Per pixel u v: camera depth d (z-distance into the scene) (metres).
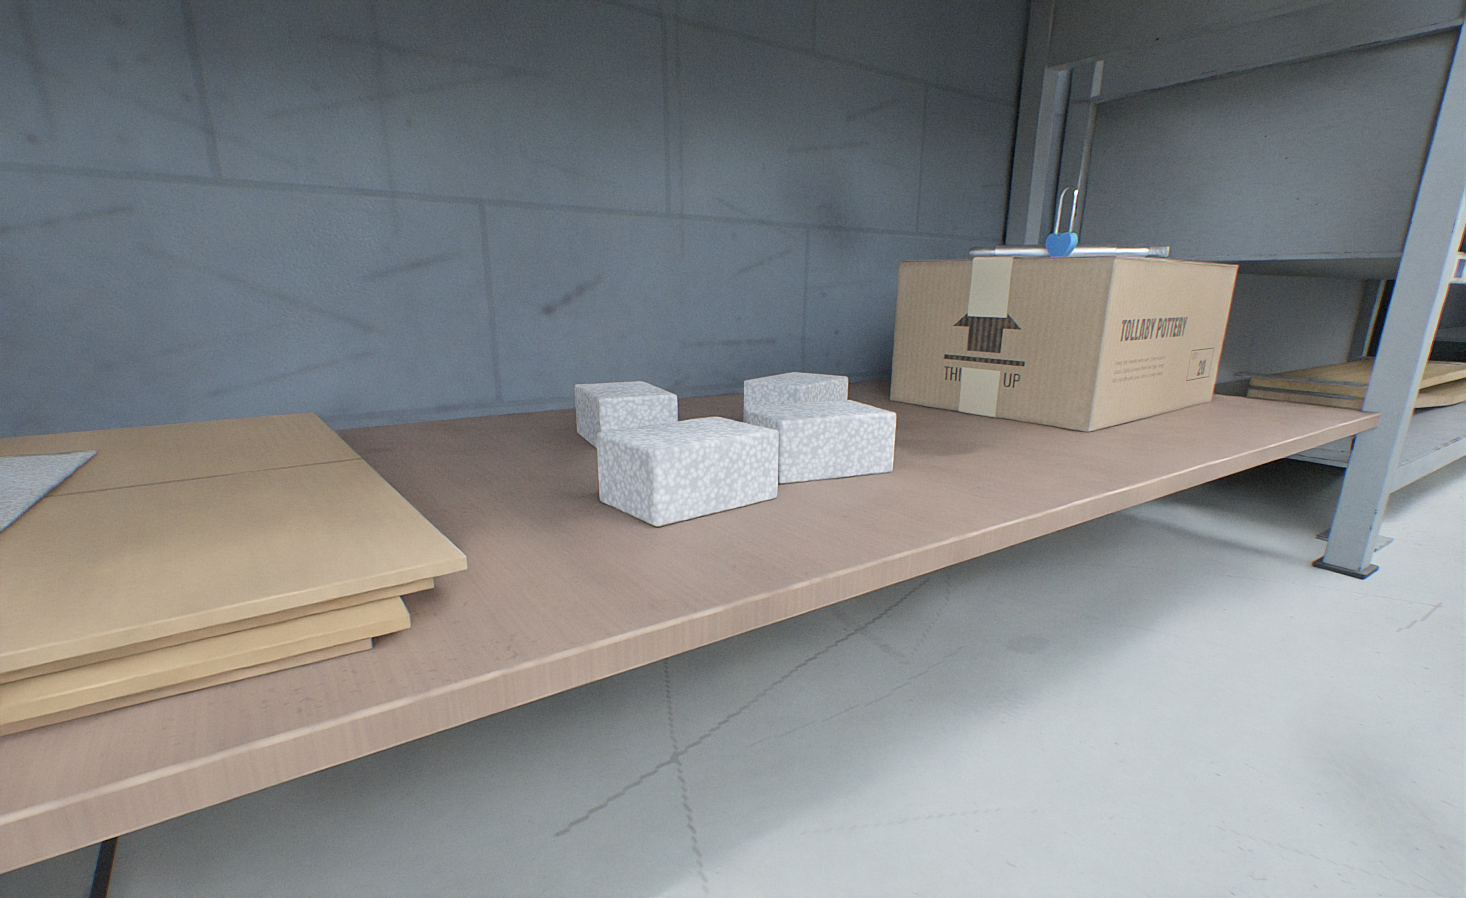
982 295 0.781
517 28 0.726
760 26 0.883
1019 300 0.750
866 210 1.052
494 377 0.795
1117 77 1.198
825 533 0.416
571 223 0.805
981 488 0.513
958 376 0.823
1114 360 0.717
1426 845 0.464
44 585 0.269
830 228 1.021
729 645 0.713
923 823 0.478
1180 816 0.487
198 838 0.458
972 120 1.136
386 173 0.690
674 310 0.907
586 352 0.851
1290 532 1.067
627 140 0.819
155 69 0.579
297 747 0.228
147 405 0.627
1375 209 0.959
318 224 0.668
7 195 0.548
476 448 0.622
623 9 0.782
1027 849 0.457
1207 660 0.694
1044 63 1.128
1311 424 0.778
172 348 0.627
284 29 0.620
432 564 0.295
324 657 0.269
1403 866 0.446
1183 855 0.453
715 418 0.508
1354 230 0.980
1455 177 0.777
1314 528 1.087
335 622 0.271
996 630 0.750
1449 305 3.106
